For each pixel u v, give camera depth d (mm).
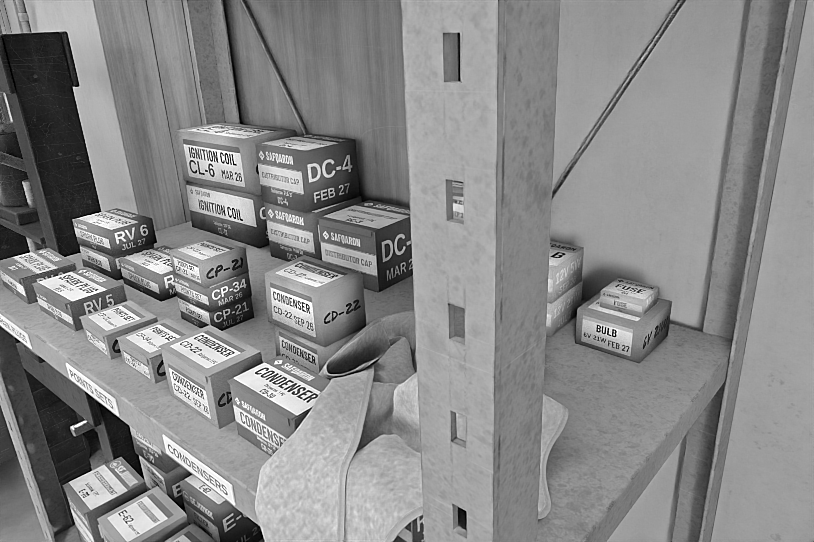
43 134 951
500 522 279
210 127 973
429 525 305
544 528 398
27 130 934
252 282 792
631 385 543
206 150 925
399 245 760
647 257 660
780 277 581
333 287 516
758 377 623
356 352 549
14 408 906
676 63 583
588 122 657
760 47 521
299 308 532
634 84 614
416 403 432
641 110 617
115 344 622
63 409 1491
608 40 617
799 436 614
